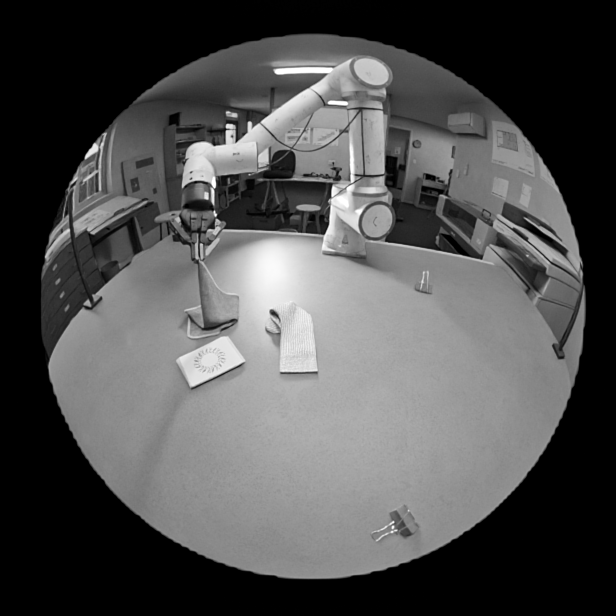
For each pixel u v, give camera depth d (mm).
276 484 263
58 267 974
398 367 438
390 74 363
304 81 2537
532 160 982
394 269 757
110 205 1826
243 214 4153
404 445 312
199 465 269
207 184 466
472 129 1743
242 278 669
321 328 519
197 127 3057
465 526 163
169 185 3044
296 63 1703
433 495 238
